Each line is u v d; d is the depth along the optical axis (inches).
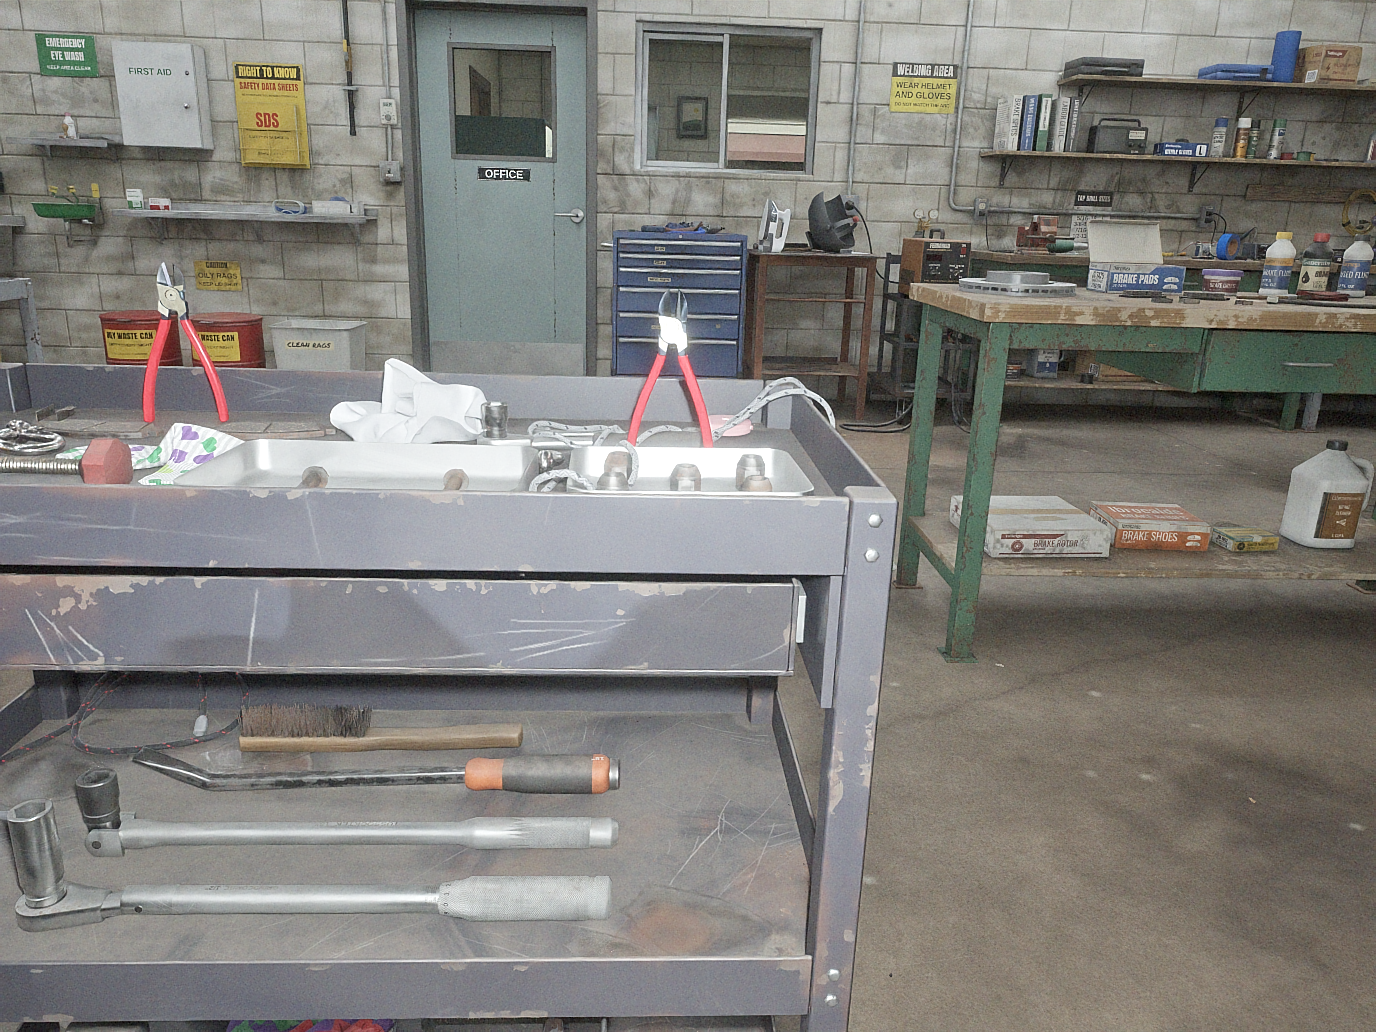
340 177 209.20
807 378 226.06
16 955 28.60
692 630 25.37
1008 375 207.25
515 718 42.79
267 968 26.33
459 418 35.68
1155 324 83.52
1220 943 57.53
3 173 206.13
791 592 25.18
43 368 38.22
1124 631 101.67
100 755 38.97
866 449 178.93
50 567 31.43
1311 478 101.96
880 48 206.43
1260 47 209.53
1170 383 90.72
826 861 26.11
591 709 43.51
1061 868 63.81
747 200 214.09
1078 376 215.77
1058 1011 52.18
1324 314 83.90
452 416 35.42
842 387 222.80
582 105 212.68
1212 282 101.08
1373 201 217.66
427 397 34.07
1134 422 211.63
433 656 25.27
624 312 200.69
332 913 30.69
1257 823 69.33
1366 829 69.03
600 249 215.76
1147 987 54.02
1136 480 162.87
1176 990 53.87
